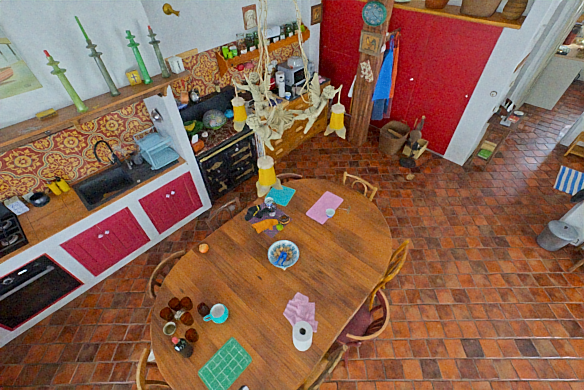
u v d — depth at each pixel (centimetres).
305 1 394.6
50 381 246.1
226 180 369.7
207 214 373.3
